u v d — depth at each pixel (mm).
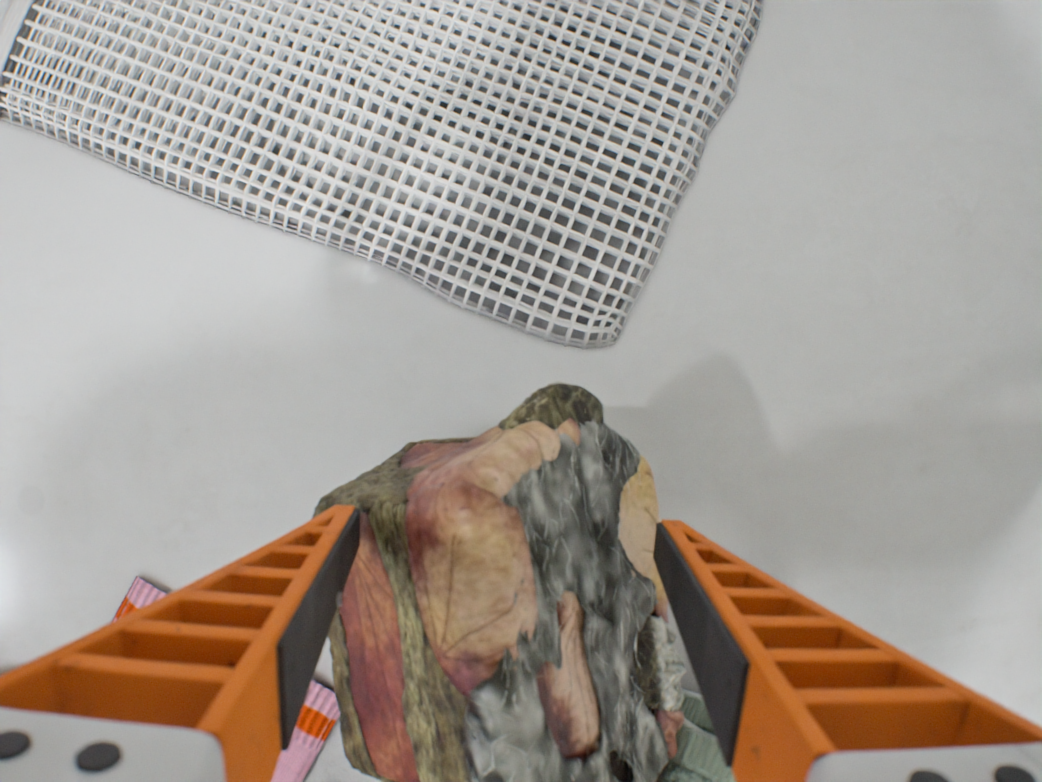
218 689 89
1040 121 219
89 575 213
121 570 213
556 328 216
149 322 218
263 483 215
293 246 219
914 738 92
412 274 216
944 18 221
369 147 218
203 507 214
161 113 213
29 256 220
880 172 218
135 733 77
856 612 210
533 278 213
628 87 214
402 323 217
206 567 213
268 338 217
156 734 77
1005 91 220
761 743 95
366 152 216
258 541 214
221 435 216
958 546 211
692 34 213
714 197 218
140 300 219
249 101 222
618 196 214
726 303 216
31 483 215
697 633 124
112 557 214
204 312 218
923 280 216
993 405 213
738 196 218
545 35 214
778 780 88
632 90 214
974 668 209
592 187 215
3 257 220
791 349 215
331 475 215
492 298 212
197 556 214
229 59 213
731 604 119
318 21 218
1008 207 217
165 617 107
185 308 218
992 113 219
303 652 112
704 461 214
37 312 219
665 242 218
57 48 215
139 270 219
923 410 214
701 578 129
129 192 221
